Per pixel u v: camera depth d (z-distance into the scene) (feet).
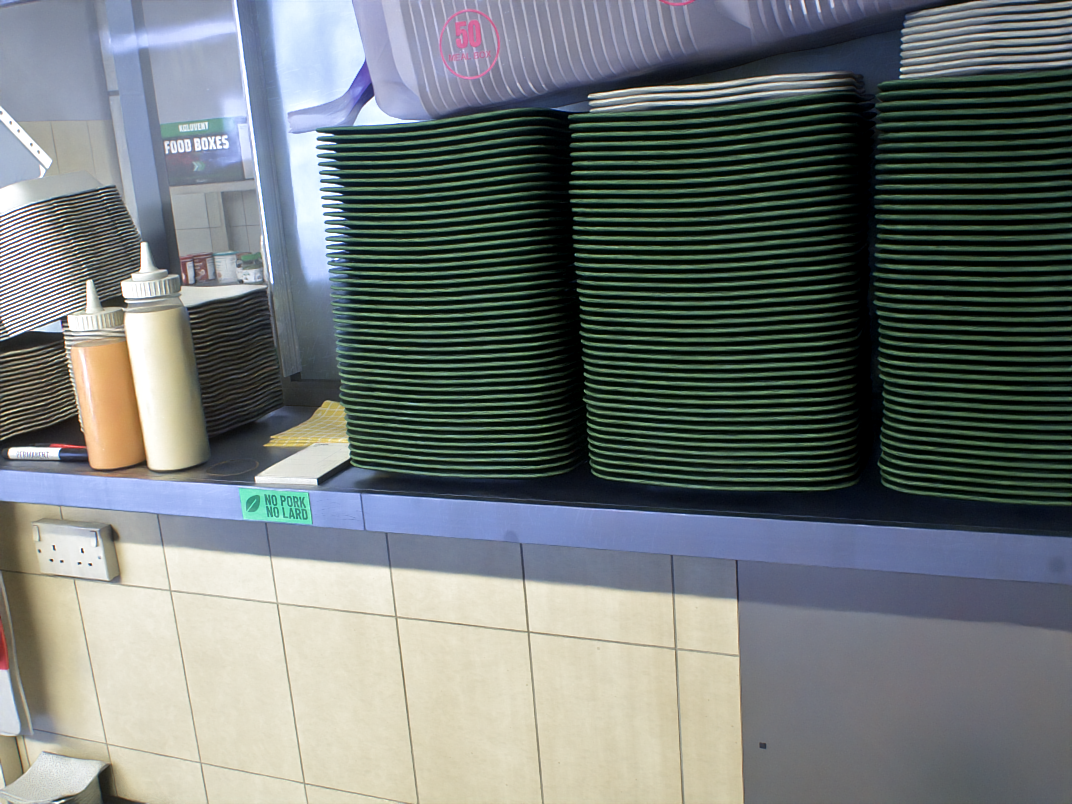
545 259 3.212
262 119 4.493
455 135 3.110
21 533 5.689
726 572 4.174
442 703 4.875
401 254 3.365
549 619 4.541
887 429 2.920
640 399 3.091
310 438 4.092
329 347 4.712
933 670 3.950
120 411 3.909
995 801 3.982
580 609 4.470
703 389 3.042
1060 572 2.681
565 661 4.562
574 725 4.626
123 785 5.883
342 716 5.129
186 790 5.691
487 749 4.842
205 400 4.136
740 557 3.005
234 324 4.343
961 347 2.738
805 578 4.054
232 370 4.259
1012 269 2.642
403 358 3.346
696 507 3.081
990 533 2.725
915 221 2.750
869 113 3.161
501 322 3.186
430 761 4.988
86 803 5.661
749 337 2.936
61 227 4.201
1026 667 3.815
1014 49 2.574
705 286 2.941
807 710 4.186
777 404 3.038
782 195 2.819
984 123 2.590
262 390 4.419
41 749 6.084
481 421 3.310
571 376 3.305
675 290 3.062
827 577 4.020
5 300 4.256
